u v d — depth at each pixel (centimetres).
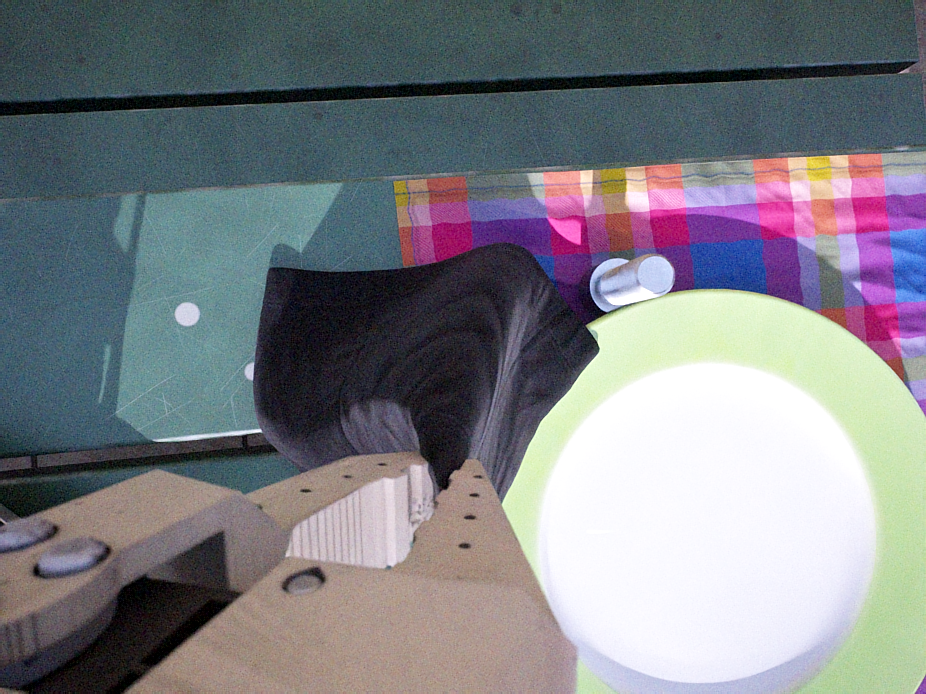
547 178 30.7
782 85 63.2
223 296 29.1
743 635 30.0
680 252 31.2
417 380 15.4
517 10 60.8
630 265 25.0
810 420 30.4
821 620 30.3
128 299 28.7
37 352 28.3
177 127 57.4
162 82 57.4
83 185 56.4
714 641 29.9
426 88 60.8
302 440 22.7
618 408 29.5
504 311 20.4
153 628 5.6
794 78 63.5
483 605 5.3
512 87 62.3
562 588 29.1
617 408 29.5
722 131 62.4
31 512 28.0
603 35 61.6
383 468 11.1
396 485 10.6
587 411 28.7
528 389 26.4
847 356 29.4
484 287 21.3
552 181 30.7
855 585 30.2
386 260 29.9
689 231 31.3
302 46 58.7
